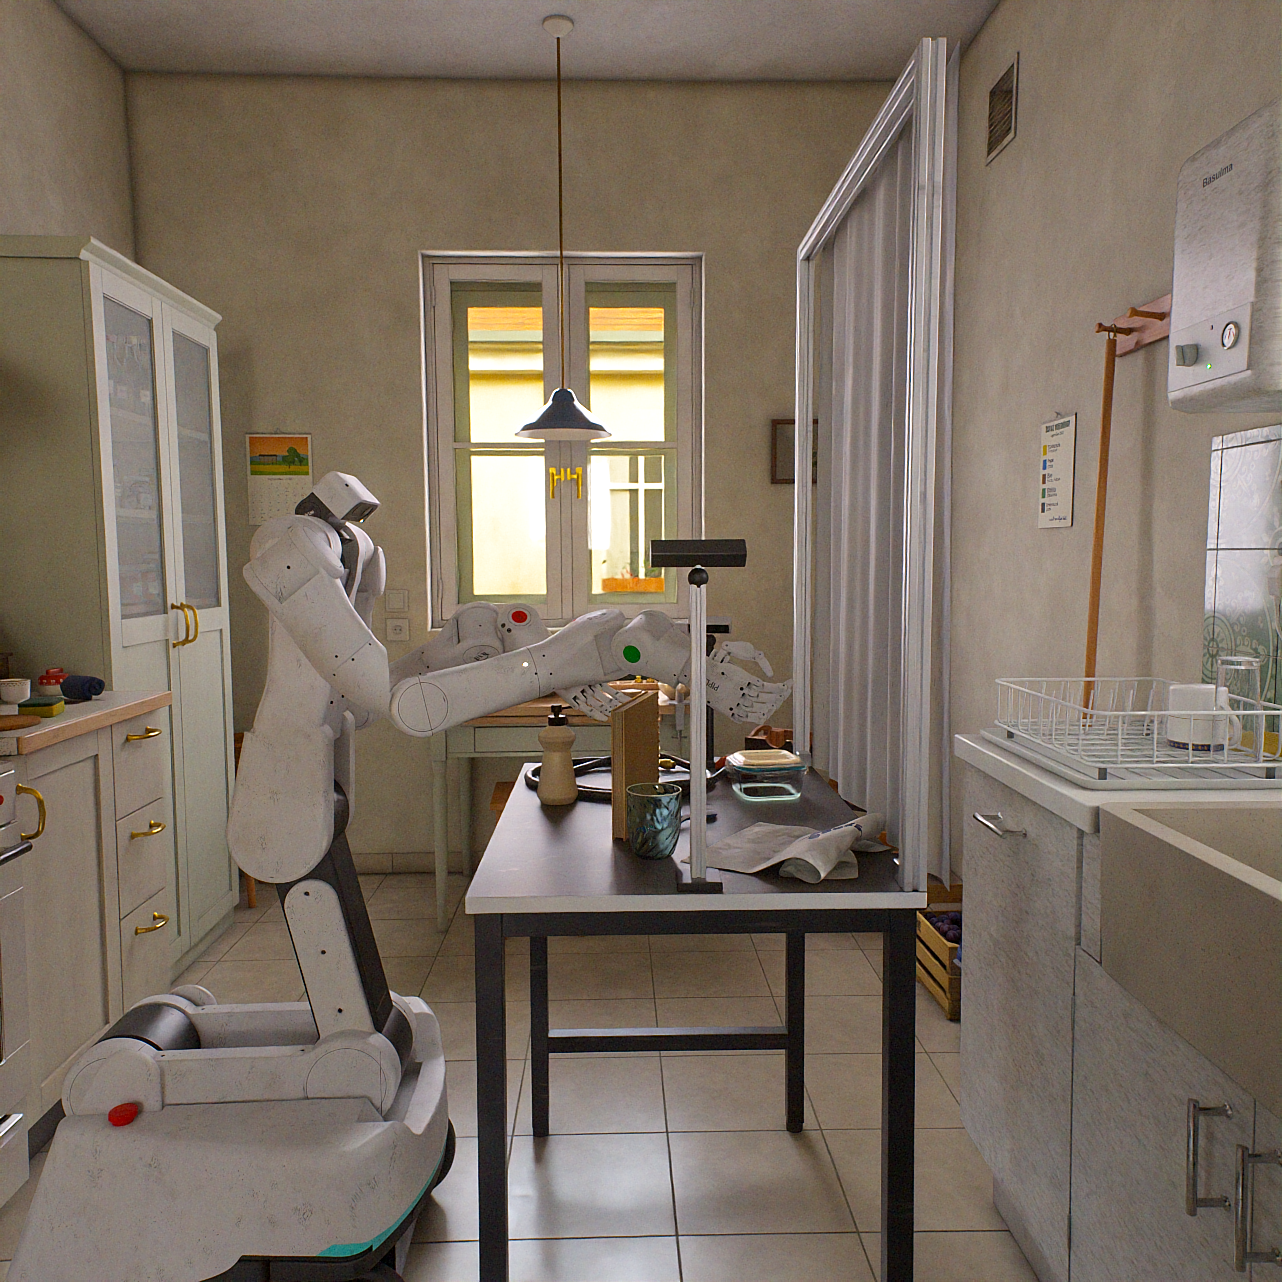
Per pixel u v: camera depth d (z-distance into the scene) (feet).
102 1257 4.995
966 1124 6.317
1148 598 7.789
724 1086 7.877
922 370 4.235
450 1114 7.517
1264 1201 3.460
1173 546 7.446
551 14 10.912
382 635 12.896
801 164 12.552
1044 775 5.084
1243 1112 3.558
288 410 12.630
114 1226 4.998
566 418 11.004
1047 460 9.521
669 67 12.083
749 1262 5.958
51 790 6.911
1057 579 9.351
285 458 12.666
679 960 10.286
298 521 4.857
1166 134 7.558
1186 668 7.291
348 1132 5.068
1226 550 6.798
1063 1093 4.953
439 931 11.094
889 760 5.091
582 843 5.155
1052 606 9.459
